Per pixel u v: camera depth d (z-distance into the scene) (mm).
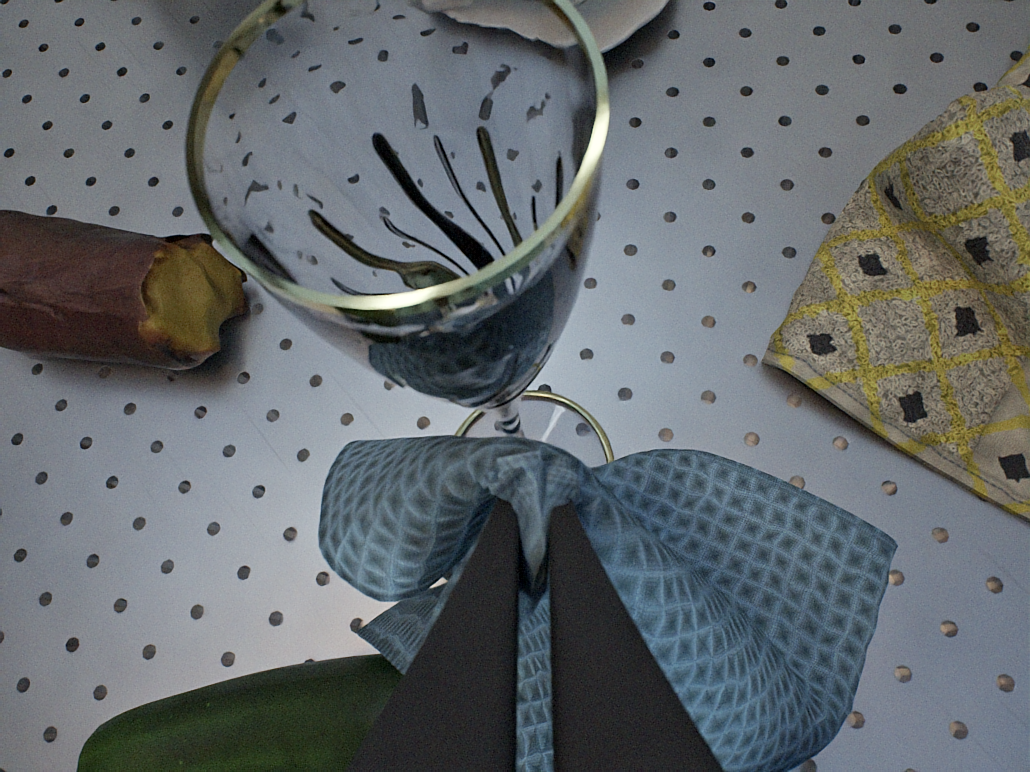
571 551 150
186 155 134
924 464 340
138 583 366
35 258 362
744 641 244
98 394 401
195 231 426
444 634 134
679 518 339
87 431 395
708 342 370
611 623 135
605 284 387
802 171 393
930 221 336
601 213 400
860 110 400
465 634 134
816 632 319
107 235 379
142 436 391
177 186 437
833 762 309
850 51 412
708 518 338
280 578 359
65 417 399
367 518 213
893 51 409
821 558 328
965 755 304
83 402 401
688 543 336
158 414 393
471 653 130
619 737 117
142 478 383
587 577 144
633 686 124
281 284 124
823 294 356
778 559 330
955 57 404
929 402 342
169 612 360
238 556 365
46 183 449
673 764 113
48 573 373
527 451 165
